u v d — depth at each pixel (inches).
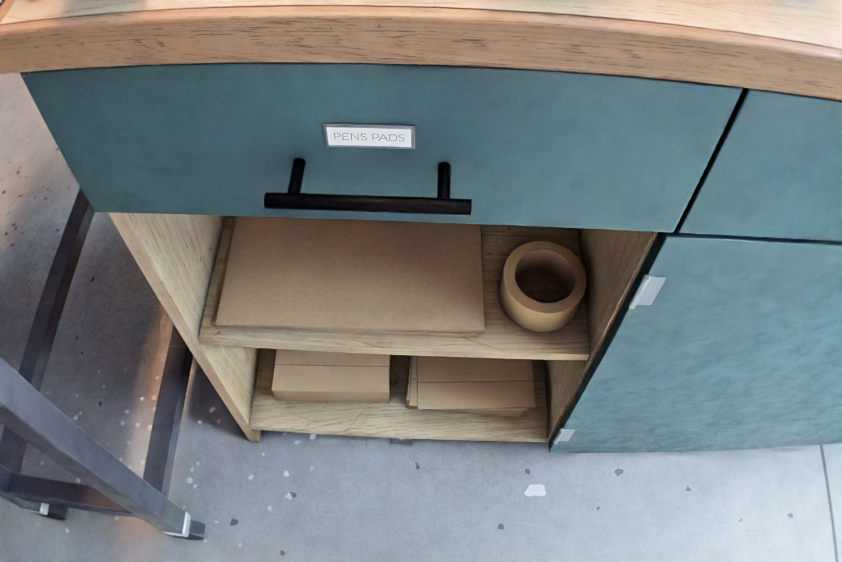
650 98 17.29
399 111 18.20
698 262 23.66
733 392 33.80
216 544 41.69
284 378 42.68
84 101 18.00
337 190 21.14
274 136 19.17
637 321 27.48
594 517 42.95
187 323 31.11
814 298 25.51
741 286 24.92
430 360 43.76
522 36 15.63
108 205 22.16
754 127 17.84
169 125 18.84
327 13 15.40
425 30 15.62
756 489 43.58
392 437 43.13
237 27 15.64
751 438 40.32
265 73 17.16
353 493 43.89
